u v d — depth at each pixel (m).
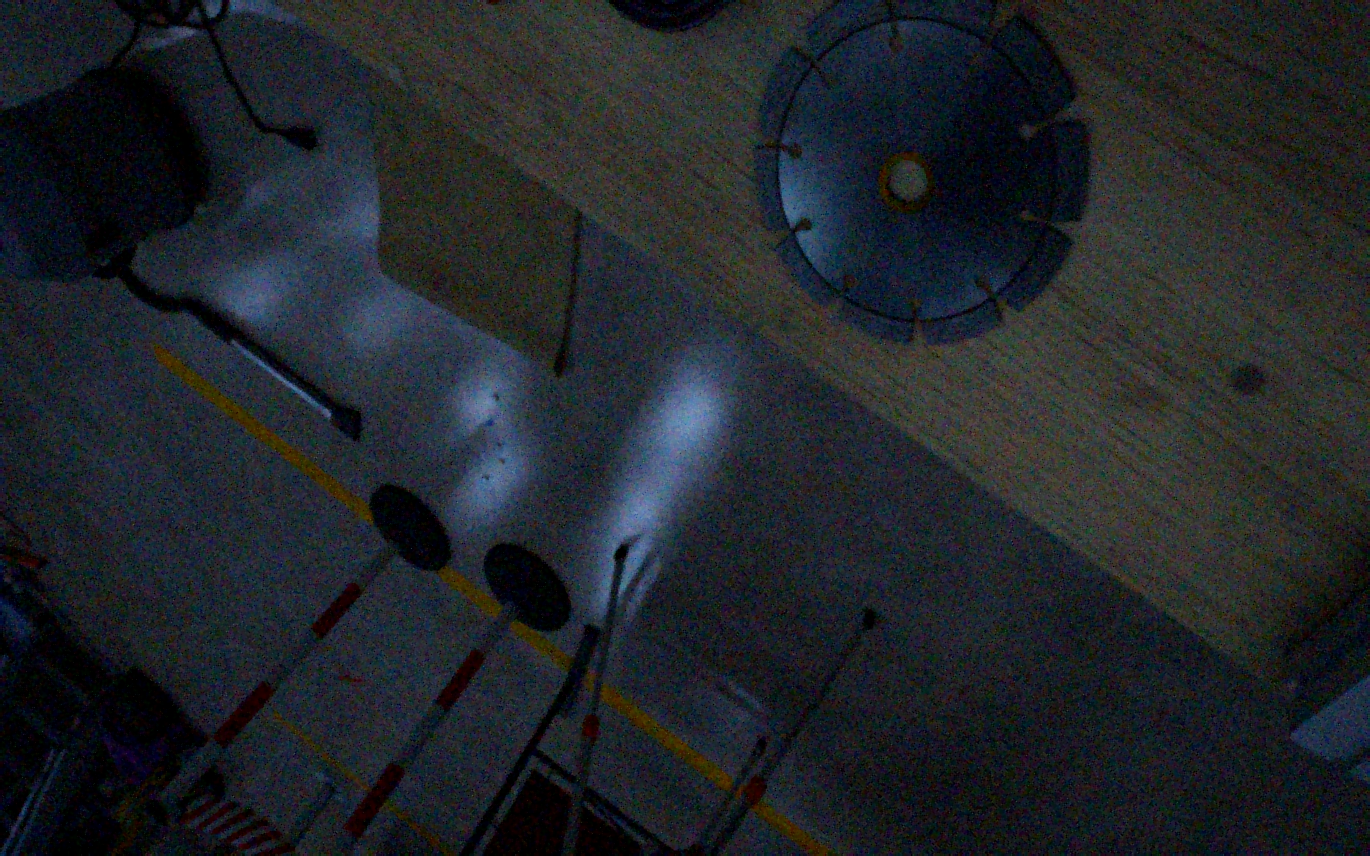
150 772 4.780
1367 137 0.244
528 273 1.667
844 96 0.307
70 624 4.976
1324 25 0.235
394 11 0.381
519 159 0.394
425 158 1.630
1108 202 0.287
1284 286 0.275
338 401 2.250
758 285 0.370
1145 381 0.314
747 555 1.823
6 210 1.640
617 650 2.270
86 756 5.152
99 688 5.567
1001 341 0.332
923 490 1.512
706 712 2.232
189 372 2.558
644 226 0.381
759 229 0.355
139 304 2.479
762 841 2.469
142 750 4.808
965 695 1.745
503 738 2.920
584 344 1.709
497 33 0.363
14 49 2.086
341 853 1.763
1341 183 0.253
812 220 0.339
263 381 2.378
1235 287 0.282
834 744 2.046
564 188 0.391
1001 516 1.464
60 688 5.134
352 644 3.096
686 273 0.385
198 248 2.173
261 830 1.793
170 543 3.430
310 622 3.173
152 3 1.760
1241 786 1.537
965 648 1.673
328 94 1.666
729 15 0.312
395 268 1.813
